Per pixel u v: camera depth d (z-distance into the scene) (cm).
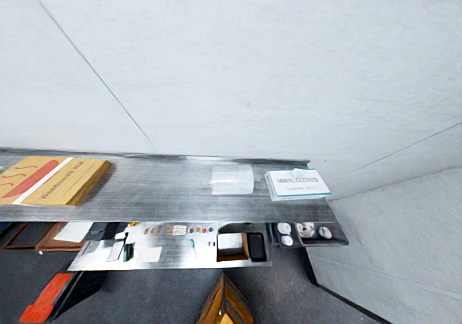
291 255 170.8
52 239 104.0
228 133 40.3
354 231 106.2
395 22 18.9
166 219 36.9
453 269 60.4
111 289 136.9
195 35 20.1
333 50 21.8
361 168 62.3
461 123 36.3
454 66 24.0
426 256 68.5
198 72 24.8
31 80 26.1
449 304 61.1
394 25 19.2
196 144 45.3
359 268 101.1
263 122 36.2
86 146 46.3
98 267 90.9
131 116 34.3
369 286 94.0
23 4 17.4
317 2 17.3
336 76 25.5
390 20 18.7
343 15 18.3
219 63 23.5
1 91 28.1
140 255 97.1
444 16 18.4
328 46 21.4
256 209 41.1
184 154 51.2
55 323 119.5
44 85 27.0
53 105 31.2
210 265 96.7
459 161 56.7
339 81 26.3
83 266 90.6
